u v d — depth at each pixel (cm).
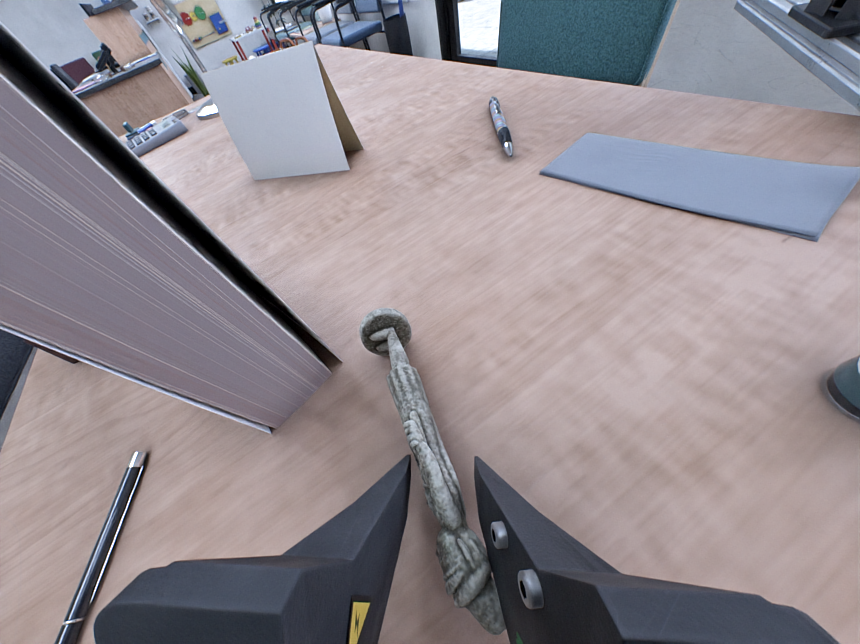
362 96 46.4
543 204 21.6
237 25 502.9
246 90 29.6
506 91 34.6
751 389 12.1
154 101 227.8
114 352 9.1
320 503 13.5
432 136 32.4
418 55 253.2
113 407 20.1
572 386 13.8
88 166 7.0
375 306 19.7
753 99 111.6
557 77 33.5
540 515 7.4
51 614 13.5
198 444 16.8
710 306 14.4
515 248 19.7
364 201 27.9
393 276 21.0
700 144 21.3
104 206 7.5
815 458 10.4
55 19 410.4
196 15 471.0
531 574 5.7
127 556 14.2
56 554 15.1
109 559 14.3
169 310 9.6
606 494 11.2
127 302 8.7
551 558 5.9
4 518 17.1
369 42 303.9
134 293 8.7
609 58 63.3
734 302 14.3
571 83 31.8
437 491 9.4
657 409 12.4
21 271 7.0
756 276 14.7
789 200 16.6
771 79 105.5
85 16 421.2
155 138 57.9
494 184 24.5
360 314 19.6
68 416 20.7
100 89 209.4
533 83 34.1
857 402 10.3
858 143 18.0
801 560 9.2
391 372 12.9
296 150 32.5
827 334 12.5
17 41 5.9
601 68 65.3
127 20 244.4
